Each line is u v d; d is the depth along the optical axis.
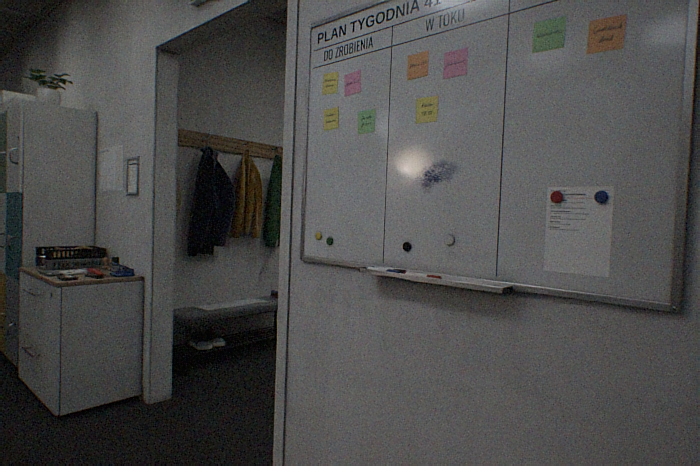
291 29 1.789
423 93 1.374
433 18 1.350
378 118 1.491
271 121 4.075
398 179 1.437
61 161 3.083
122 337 2.634
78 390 2.475
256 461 2.098
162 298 2.689
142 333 2.719
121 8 2.953
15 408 2.548
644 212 0.990
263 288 4.103
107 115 3.115
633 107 1.004
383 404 1.495
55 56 3.914
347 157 1.585
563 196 1.103
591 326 1.074
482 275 1.245
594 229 1.057
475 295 1.274
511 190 1.190
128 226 2.878
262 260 4.079
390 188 1.458
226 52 3.702
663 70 0.967
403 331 1.441
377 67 1.494
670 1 0.959
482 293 1.260
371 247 1.512
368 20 1.520
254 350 3.785
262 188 4.039
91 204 3.235
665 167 0.965
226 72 3.711
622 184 1.019
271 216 3.959
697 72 0.939
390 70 1.458
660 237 0.971
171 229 2.709
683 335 0.955
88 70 3.366
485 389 1.254
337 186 1.618
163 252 2.679
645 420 1.001
